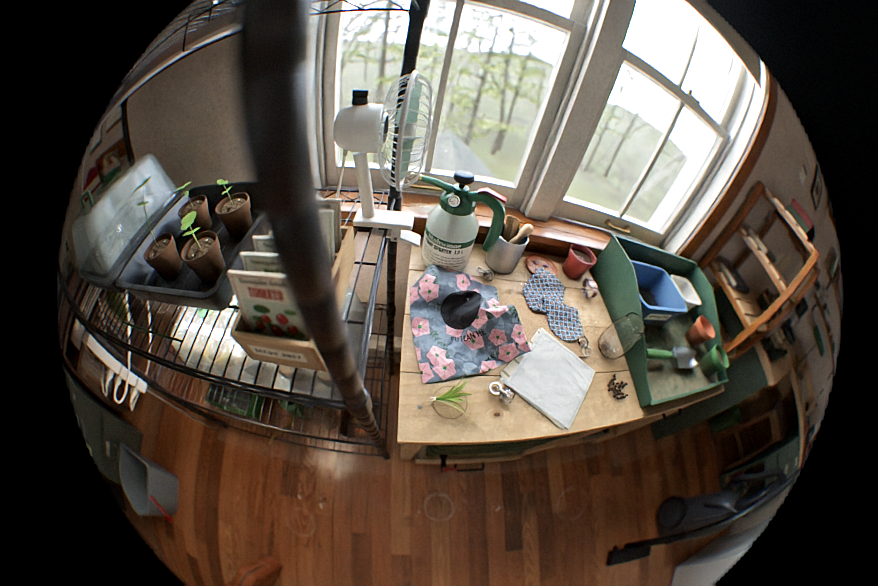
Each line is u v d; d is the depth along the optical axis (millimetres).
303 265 97
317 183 83
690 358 590
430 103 269
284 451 900
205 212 342
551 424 441
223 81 311
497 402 457
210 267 282
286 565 552
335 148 583
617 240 634
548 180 633
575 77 424
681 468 1056
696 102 391
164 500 412
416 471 985
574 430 438
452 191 508
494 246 632
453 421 422
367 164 361
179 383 893
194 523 481
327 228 285
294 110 54
